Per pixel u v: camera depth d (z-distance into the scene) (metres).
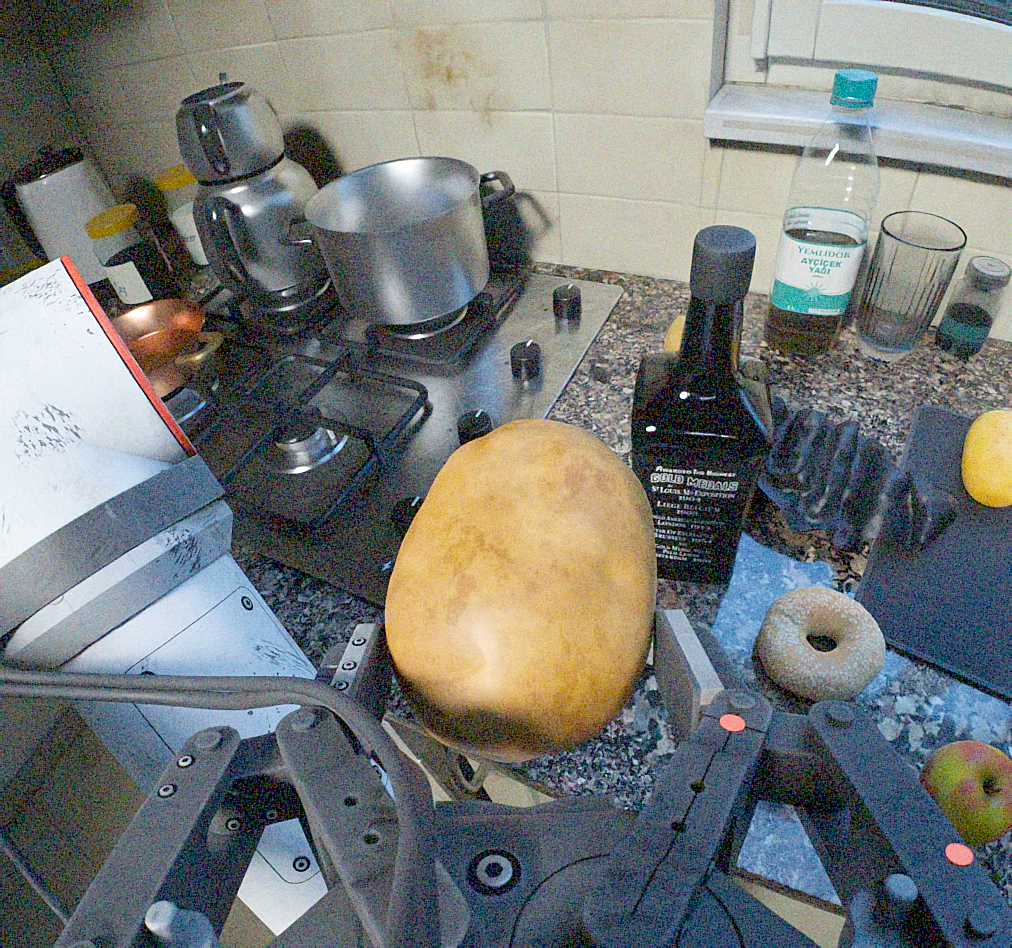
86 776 1.304
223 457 0.628
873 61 0.532
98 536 0.206
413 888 0.062
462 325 0.739
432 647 0.141
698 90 0.590
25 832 1.215
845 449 0.490
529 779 0.389
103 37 0.861
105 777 1.300
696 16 0.540
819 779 0.111
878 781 0.095
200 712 0.223
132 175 1.090
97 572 0.204
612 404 0.618
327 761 0.110
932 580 0.436
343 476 0.587
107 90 0.948
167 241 1.070
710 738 0.110
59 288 0.211
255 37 0.760
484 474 0.163
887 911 0.076
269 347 0.760
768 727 0.113
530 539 0.147
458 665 0.138
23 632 0.198
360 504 0.559
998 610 0.411
